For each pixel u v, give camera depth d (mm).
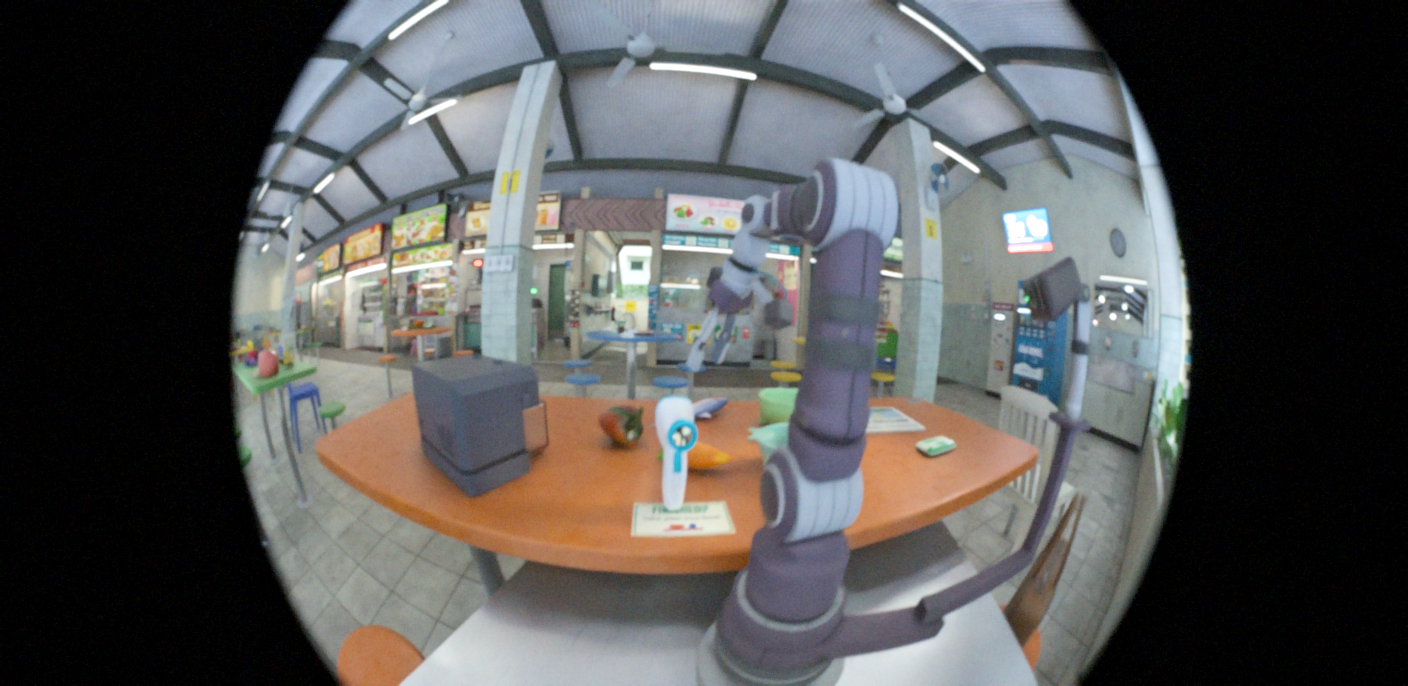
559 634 294
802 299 6160
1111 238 1282
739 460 603
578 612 343
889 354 4281
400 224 4479
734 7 2224
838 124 4221
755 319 7687
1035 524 201
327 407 855
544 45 2315
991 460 512
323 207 2481
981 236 4677
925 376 3516
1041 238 2990
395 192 4067
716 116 4298
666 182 5851
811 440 204
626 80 3519
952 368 5744
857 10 1875
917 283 3441
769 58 3100
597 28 2425
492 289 2699
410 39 1032
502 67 2438
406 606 515
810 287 6218
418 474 359
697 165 5132
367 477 273
